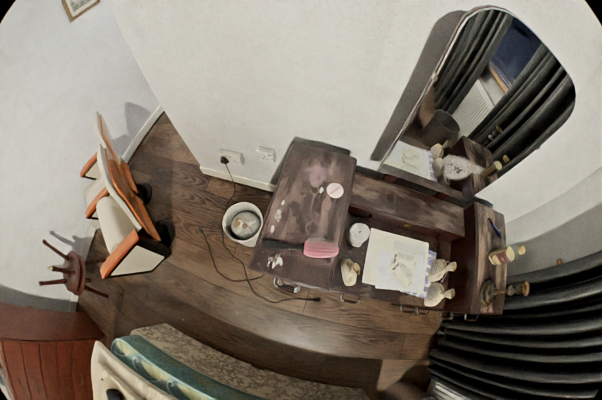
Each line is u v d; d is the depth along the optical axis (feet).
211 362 2.559
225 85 2.061
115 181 1.988
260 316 3.571
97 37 1.924
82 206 3.412
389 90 1.599
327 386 2.830
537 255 1.641
